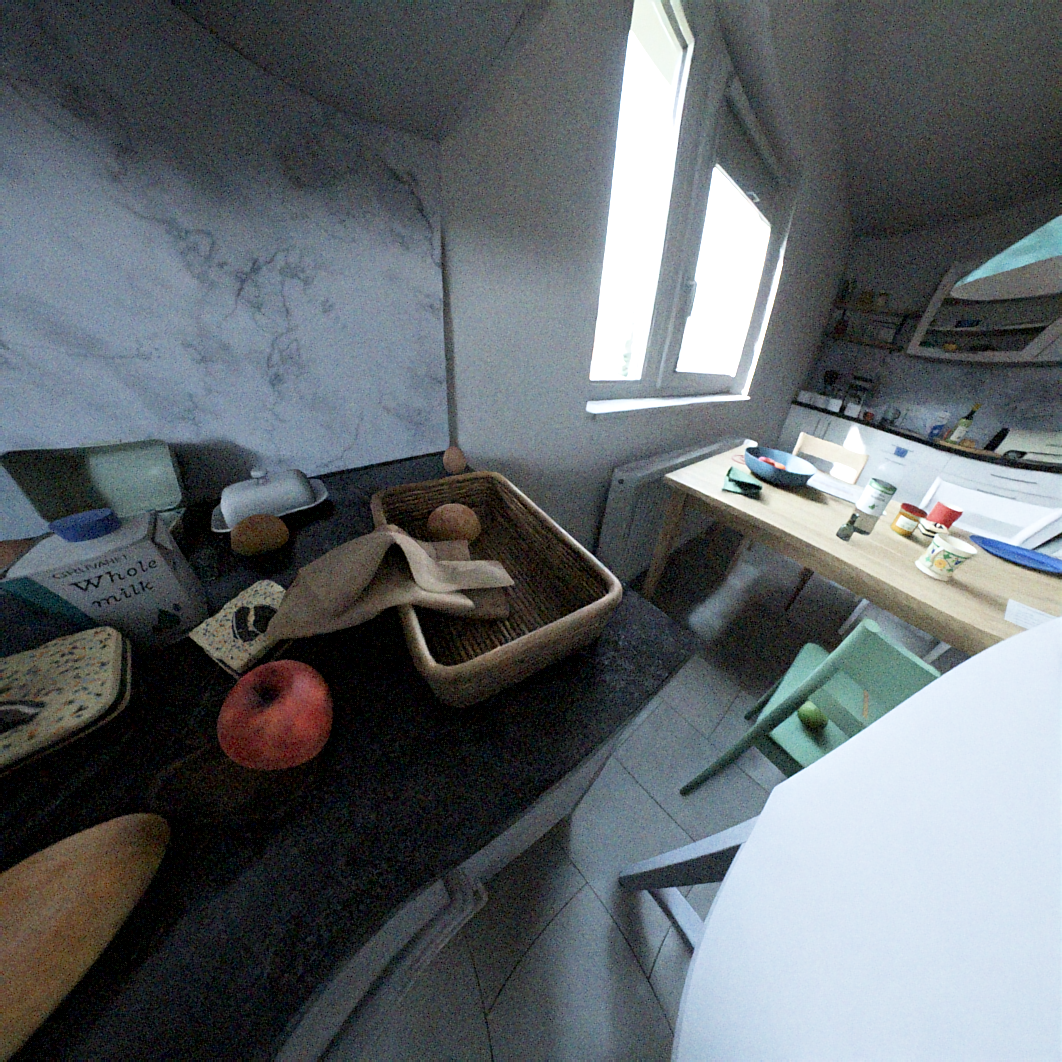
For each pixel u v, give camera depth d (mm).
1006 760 110
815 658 748
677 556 1865
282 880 122
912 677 325
